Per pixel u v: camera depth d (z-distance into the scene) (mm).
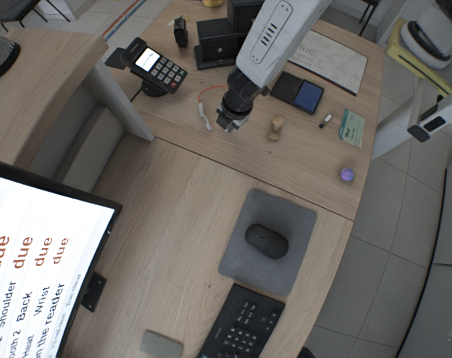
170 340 471
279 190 558
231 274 509
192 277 514
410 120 341
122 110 447
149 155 590
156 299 502
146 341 468
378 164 1327
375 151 702
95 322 486
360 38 689
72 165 423
